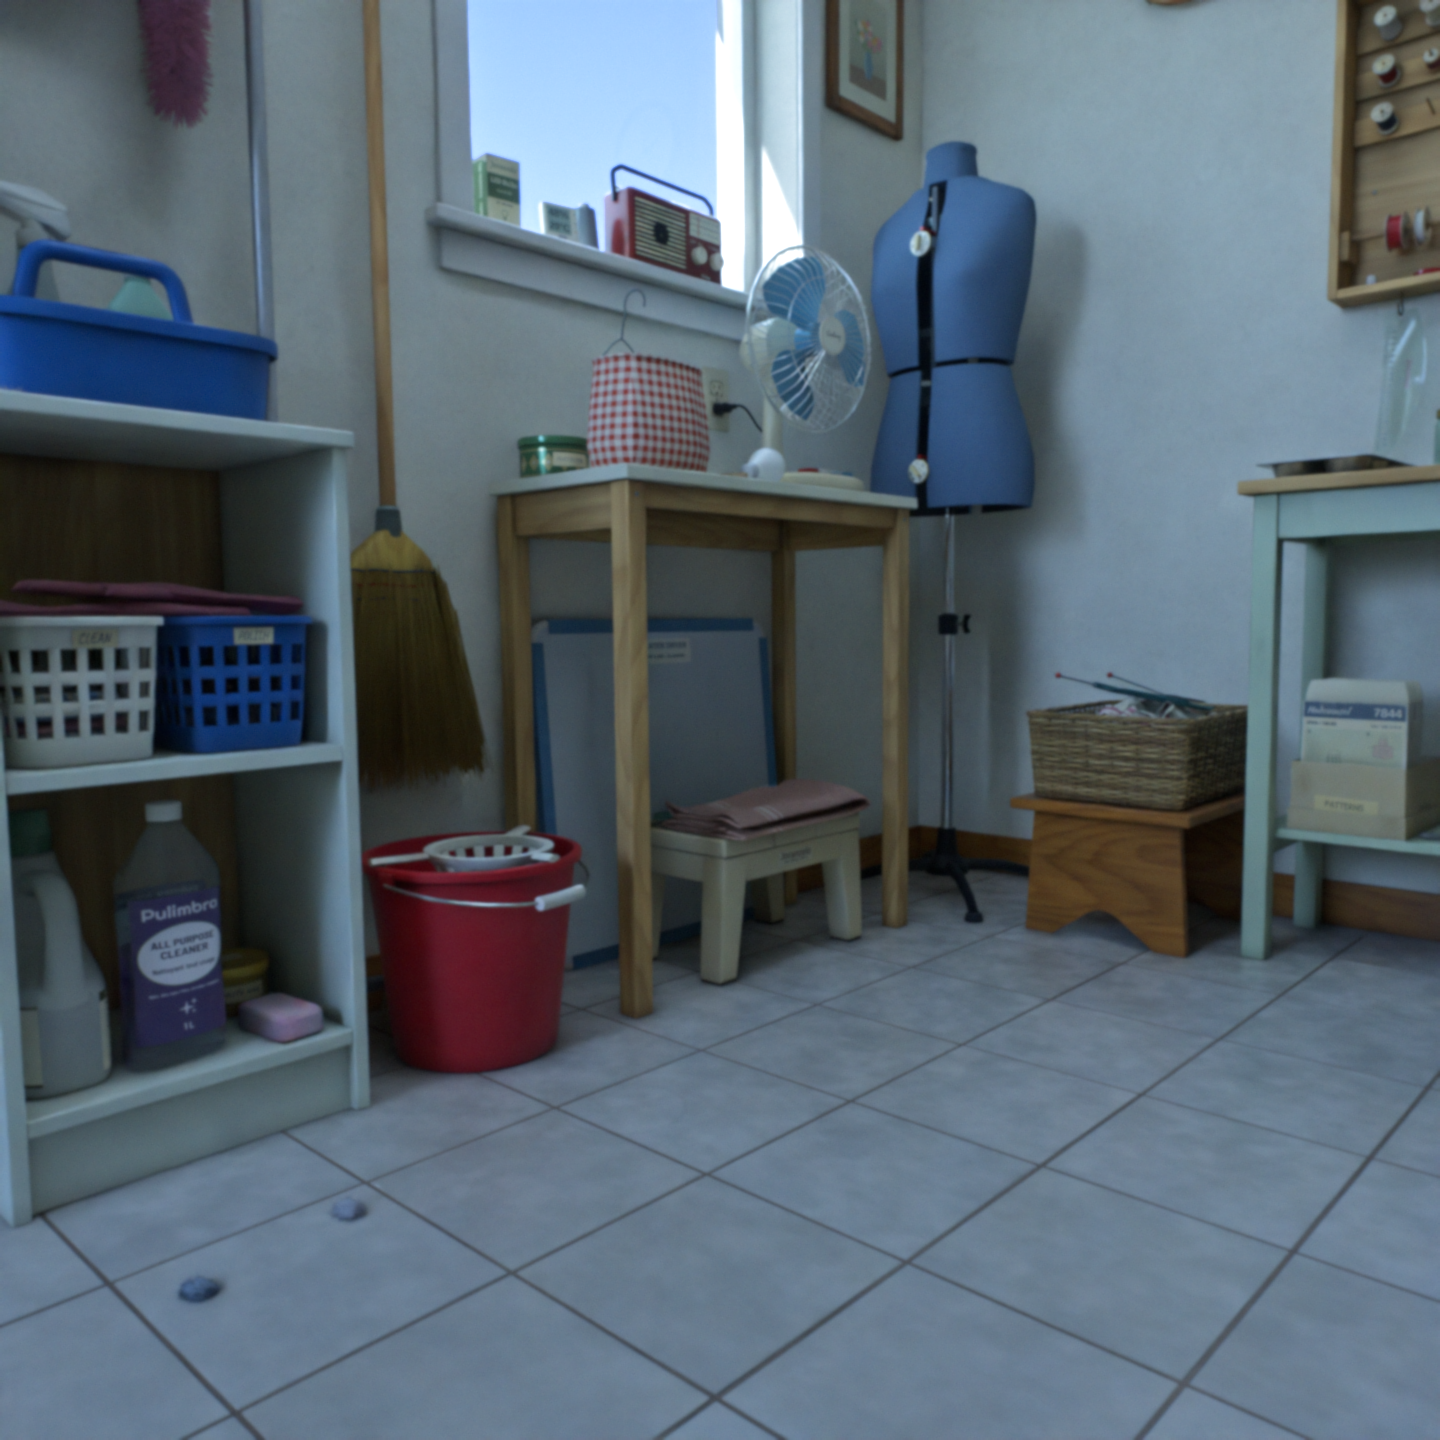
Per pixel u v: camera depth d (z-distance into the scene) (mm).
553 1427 848
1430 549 2048
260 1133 1329
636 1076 1502
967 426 2271
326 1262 1070
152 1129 1241
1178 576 2352
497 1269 1055
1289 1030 1640
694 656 2188
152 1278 1046
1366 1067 1504
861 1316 980
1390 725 1874
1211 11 2235
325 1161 1271
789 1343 946
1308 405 2166
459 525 1833
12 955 1122
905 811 2192
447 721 1734
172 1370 918
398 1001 1526
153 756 1268
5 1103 1125
